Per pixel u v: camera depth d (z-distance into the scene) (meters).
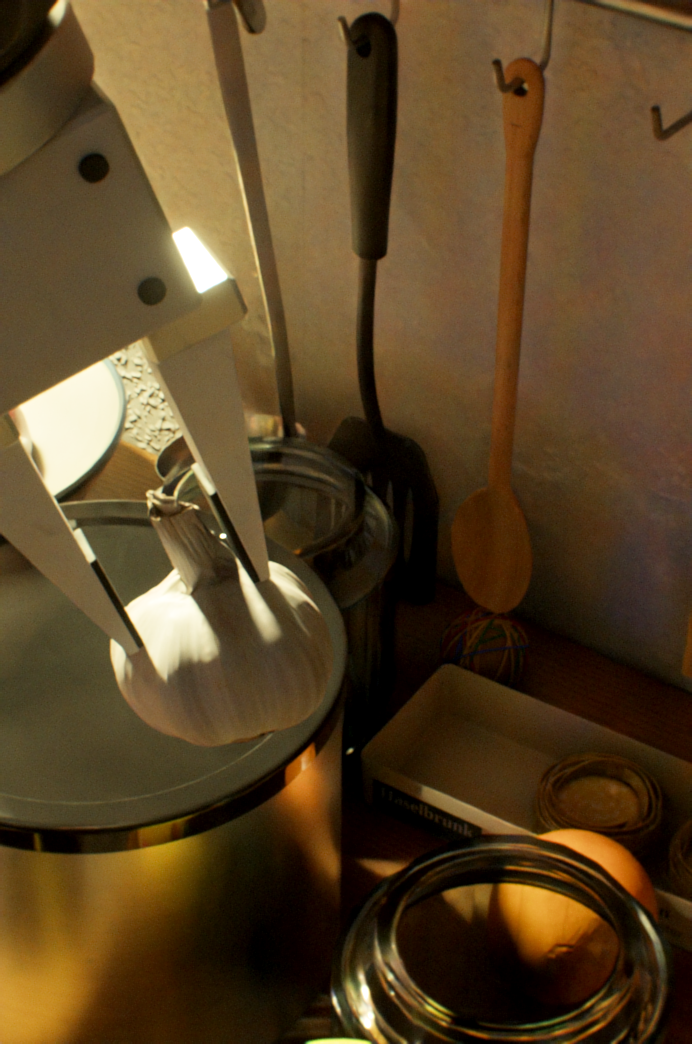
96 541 0.814
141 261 0.390
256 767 0.698
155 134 1.038
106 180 0.376
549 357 0.946
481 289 0.951
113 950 0.715
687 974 0.834
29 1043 0.757
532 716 0.941
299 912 0.765
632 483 0.953
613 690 0.992
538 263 0.921
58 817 0.675
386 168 0.860
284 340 0.966
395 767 0.941
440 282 0.966
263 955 0.755
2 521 0.432
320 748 0.723
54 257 0.381
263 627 0.473
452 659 0.961
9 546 0.810
